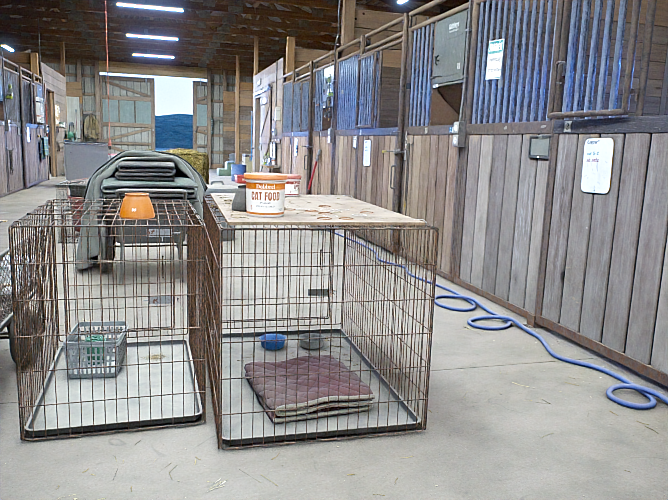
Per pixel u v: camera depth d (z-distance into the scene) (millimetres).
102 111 21013
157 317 3612
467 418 2410
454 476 1980
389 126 8280
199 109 21936
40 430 2104
